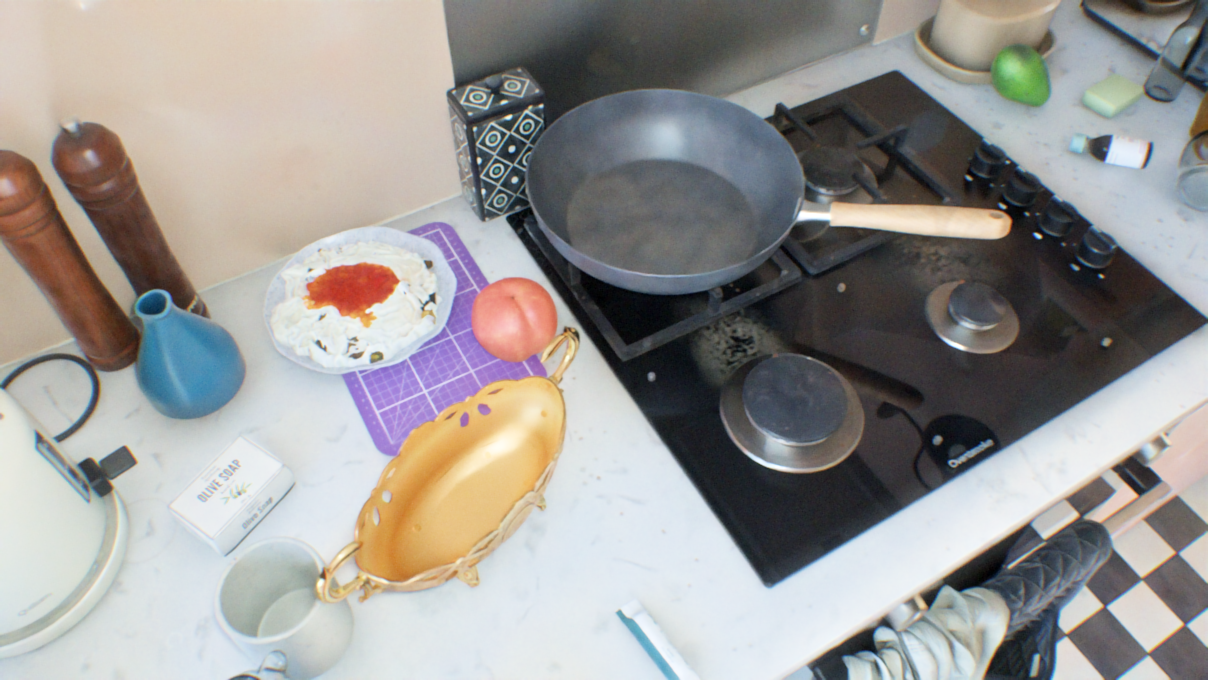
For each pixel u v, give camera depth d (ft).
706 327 2.988
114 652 2.321
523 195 3.324
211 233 2.972
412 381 2.864
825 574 2.473
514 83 3.066
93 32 2.327
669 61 3.508
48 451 2.210
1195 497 5.909
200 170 2.786
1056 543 3.116
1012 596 2.975
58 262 2.521
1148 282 3.124
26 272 2.714
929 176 3.417
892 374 2.869
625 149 3.263
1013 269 3.159
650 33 3.355
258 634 2.312
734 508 2.571
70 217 2.664
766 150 3.109
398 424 2.762
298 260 3.112
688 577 2.468
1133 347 2.940
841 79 3.897
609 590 2.444
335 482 2.648
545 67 3.217
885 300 3.065
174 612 2.393
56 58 2.323
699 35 3.490
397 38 2.817
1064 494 2.668
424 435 2.439
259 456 2.569
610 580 2.462
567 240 3.000
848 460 2.670
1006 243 3.240
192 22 2.447
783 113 3.505
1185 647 5.268
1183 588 5.505
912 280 3.123
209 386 2.691
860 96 3.779
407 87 2.966
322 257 3.098
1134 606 5.435
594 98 3.446
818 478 2.632
